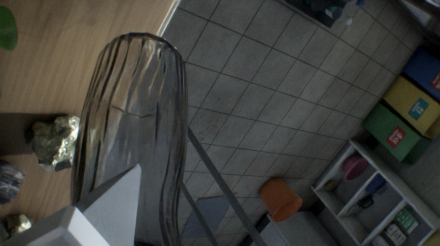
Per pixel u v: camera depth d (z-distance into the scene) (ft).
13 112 1.243
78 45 1.213
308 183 9.267
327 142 8.387
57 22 1.126
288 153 7.845
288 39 5.693
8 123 1.259
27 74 1.184
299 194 9.422
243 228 9.121
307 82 6.609
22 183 1.343
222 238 8.931
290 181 8.710
